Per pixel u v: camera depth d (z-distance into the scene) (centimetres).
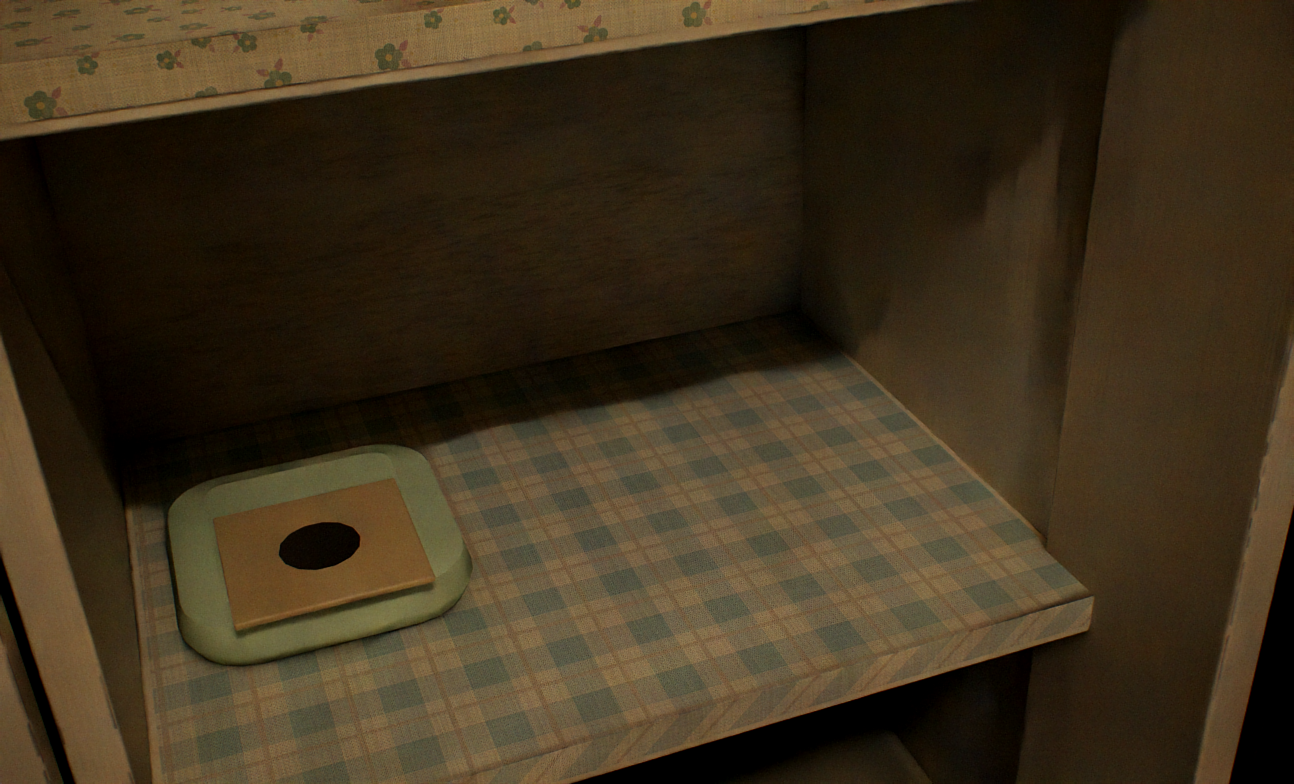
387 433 73.8
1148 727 58.5
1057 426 61.5
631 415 74.5
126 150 66.9
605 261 78.8
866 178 73.3
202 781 52.8
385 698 56.3
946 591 60.9
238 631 56.8
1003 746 72.2
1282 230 45.7
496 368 79.5
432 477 65.6
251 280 72.1
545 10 40.0
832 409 74.3
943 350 69.5
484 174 73.8
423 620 59.8
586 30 40.7
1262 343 47.6
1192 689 55.2
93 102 36.9
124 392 72.5
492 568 63.4
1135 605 57.6
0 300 40.2
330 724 55.1
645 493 68.2
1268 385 47.8
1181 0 47.8
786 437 72.1
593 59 73.0
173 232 69.5
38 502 41.6
